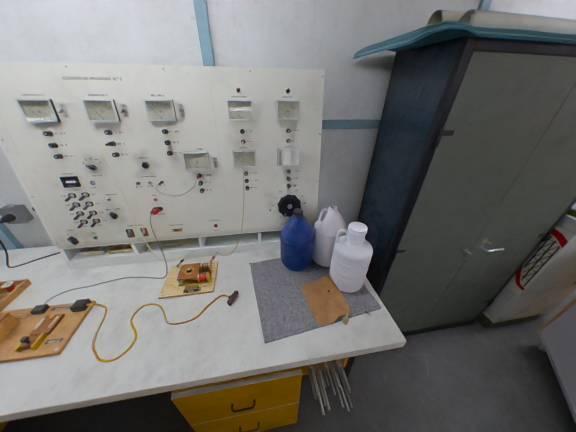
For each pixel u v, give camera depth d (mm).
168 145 846
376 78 1002
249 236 1149
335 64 944
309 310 819
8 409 556
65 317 768
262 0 794
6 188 980
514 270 1396
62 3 713
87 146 801
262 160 934
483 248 1174
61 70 701
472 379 1396
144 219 950
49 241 1152
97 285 911
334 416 1230
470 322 1715
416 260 1156
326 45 901
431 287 1329
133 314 790
